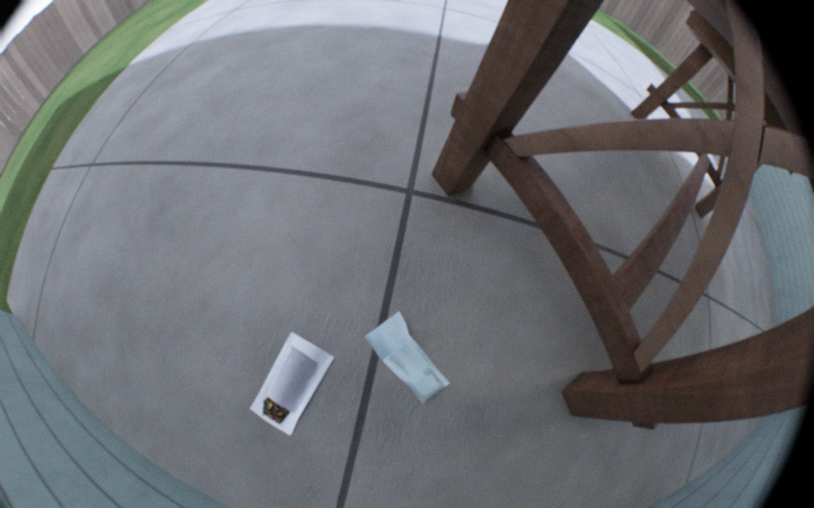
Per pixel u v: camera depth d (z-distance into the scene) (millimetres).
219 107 663
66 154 667
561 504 371
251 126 631
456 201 569
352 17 858
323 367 462
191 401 430
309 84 685
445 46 783
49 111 966
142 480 294
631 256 339
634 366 267
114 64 957
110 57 1056
